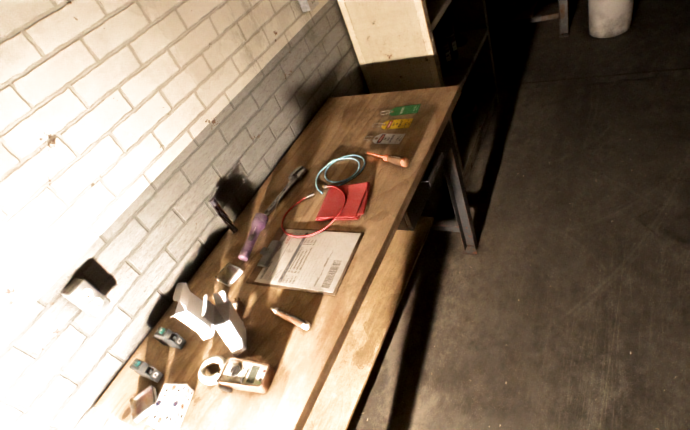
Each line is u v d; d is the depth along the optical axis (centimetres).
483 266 213.7
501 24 348.7
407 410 177.8
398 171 145.1
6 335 102.7
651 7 320.0
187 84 139.3
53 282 110.4
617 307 176.8
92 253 118.0
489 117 291.1
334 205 142.6
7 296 102.2
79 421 118.4
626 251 192.4
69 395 115.7
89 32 113.2
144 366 115.7
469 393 173.8
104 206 119.8
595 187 223.1
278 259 134.9
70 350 115.1
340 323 110.0
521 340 181.3
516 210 231.0
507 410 164.5
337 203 142.8
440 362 187.1
